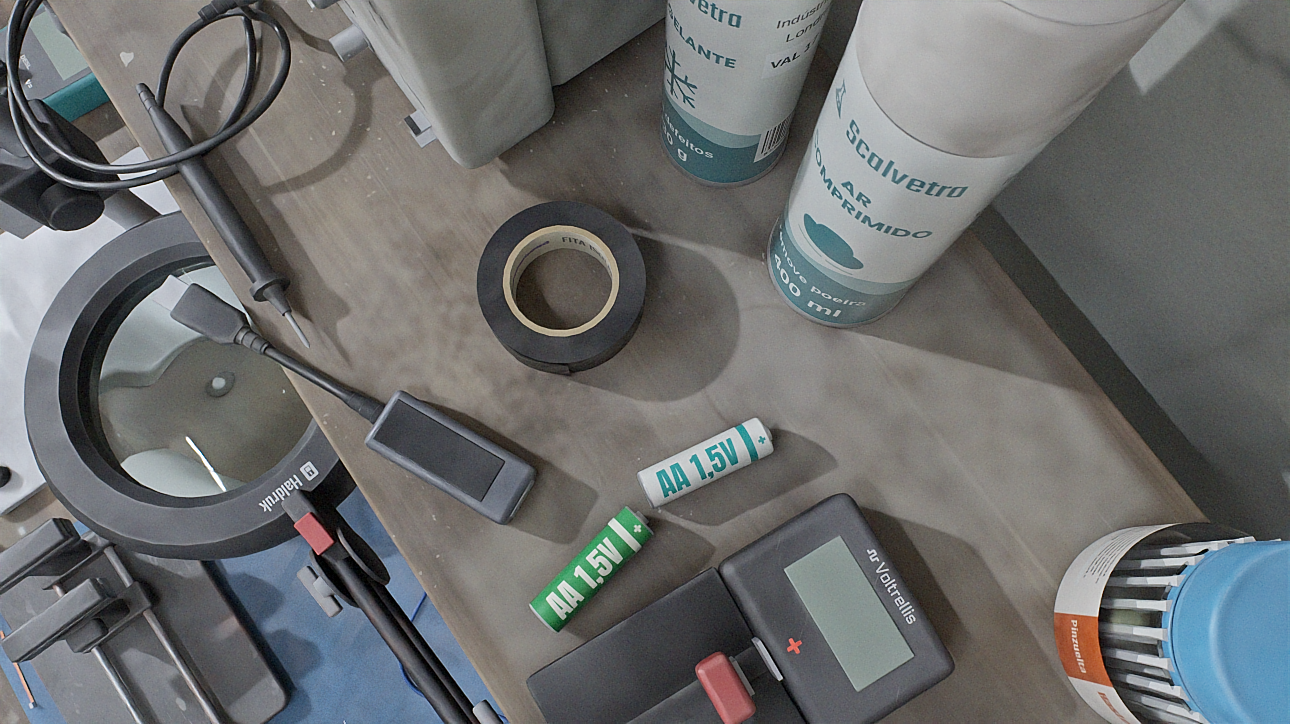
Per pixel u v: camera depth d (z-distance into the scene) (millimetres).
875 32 203
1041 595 342
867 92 220
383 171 375
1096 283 426
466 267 367
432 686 426
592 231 350
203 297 356
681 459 339
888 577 317
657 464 341
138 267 499
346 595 448
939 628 339
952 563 344
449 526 346
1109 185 380
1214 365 390
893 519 347
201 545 469
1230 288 355
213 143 358
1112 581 319
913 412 356
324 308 363
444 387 357
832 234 287
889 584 317
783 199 374
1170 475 352
